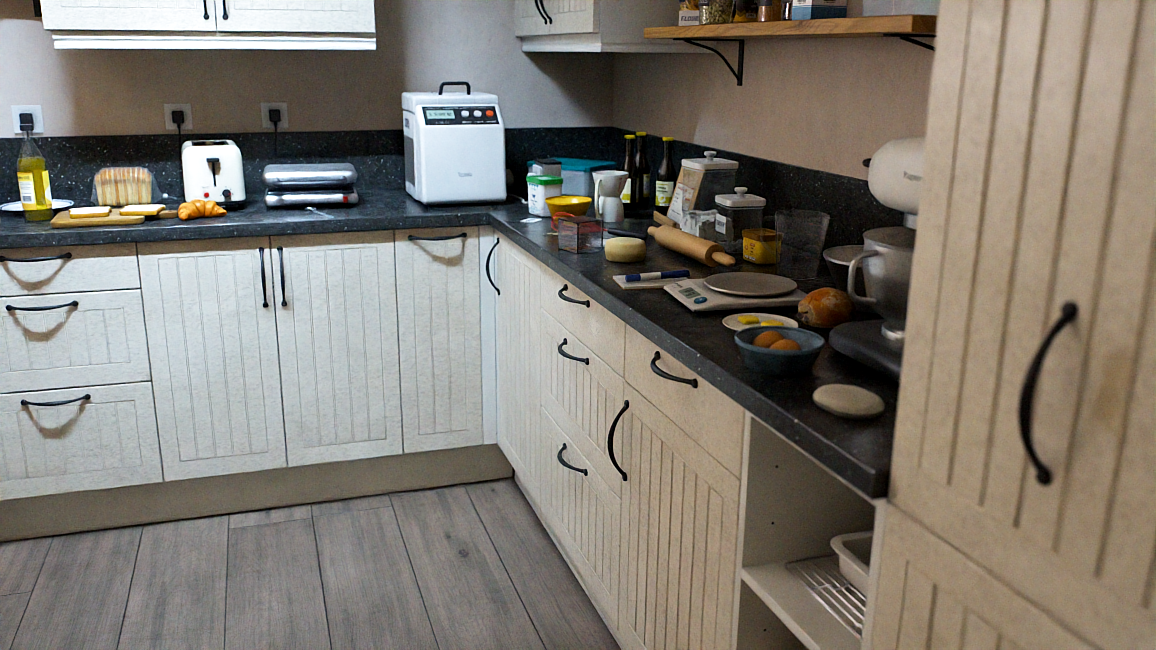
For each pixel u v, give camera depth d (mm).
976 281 959
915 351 1056
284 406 2854
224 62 3105
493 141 2949
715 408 1548
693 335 1644
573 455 2312
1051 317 867
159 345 2696
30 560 2665
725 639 1578
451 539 2812
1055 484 878
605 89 3530
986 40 917
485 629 2375
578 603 2491
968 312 972
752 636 1550
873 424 1255
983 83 925
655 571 1855
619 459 2002
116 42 2685
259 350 2789
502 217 2792
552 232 2568
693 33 2330
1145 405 779
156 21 2682
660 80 3127
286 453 2971
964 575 1006
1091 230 817
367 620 2407
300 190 2920
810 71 2288
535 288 2520
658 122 3168
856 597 1424
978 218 947
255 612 2434
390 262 2842
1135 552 799
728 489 1525
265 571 2627
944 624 1043
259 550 2737
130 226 2605
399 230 2825
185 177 2794
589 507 2223
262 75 3152
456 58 3333
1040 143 864
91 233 2548
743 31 2095
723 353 1547
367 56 3239
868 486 1126
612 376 2004
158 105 3077
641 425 1869
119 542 2771
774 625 1559
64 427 2673
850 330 1535
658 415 1780
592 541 2221
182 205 2695
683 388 1662
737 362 1503
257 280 2735
